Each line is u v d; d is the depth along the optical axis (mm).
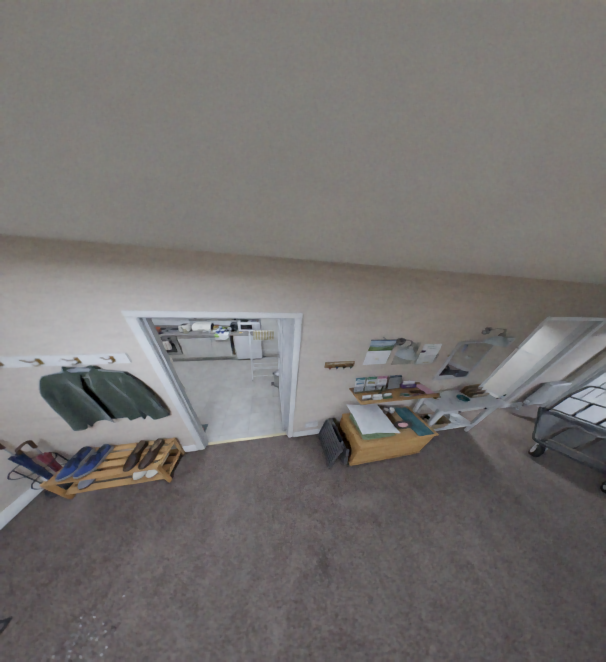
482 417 2015
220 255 852
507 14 78
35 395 1103
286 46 93
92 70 108
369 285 1093
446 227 347
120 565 1057
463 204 251
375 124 135
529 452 1924
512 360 2702
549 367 2195
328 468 1677
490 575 1093
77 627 867
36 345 933
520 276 1227
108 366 1081
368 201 257
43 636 841
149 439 1565
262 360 3873
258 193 251
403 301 1211
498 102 114
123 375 1080
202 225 420
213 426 2083
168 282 877
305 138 151
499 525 1331
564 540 1267
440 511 1396
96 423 1336
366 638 877
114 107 132
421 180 201
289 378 1482
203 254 837
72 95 125
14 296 795
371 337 1351
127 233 545
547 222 298
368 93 113
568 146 145
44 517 1245
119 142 167
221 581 1020
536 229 332
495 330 1585
